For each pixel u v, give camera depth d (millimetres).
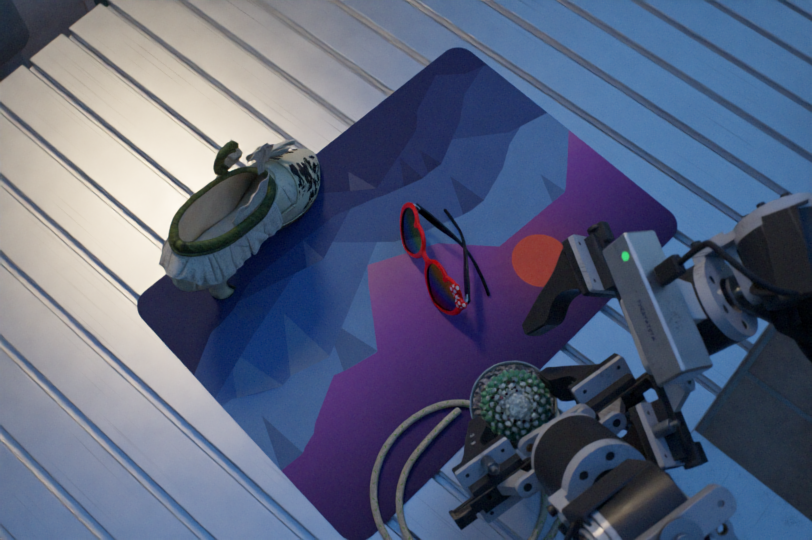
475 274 898
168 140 963
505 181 944
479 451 607
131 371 853
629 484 490
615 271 539
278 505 803
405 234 902
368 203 931
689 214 931
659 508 474
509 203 933
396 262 902
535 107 984
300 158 918
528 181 944
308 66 1006
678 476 1101
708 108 988
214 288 860
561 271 636
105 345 863
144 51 1014
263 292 887
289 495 804
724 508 466
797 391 1641
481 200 934
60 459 815
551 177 947
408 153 957
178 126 971
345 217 924
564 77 1004
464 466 600
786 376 1653
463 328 873
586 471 535
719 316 539
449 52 1015
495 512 611
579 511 487
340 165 950
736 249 553
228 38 1037
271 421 832
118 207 941
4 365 853
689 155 962
